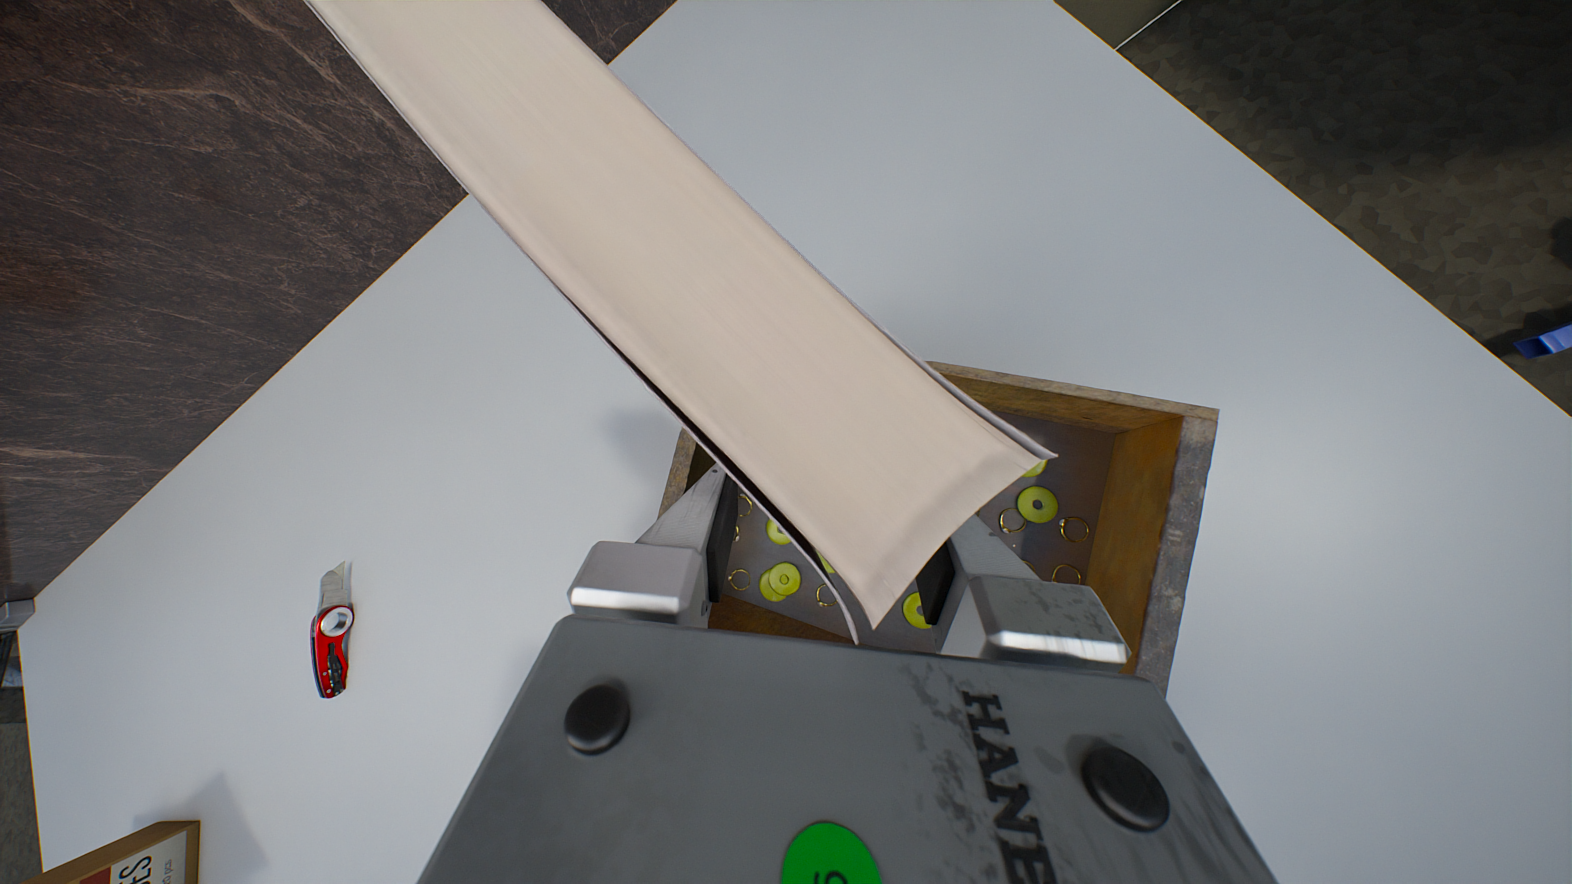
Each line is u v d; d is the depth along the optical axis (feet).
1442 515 1.050
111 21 1.218
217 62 1.372
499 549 1.774
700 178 0.188
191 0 1.258
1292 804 1.059
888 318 1.465
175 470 2.422
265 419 2.268
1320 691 1.070
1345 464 1.109
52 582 2.612
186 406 2.190
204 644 2.182
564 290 0.186
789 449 0.171
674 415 0.176
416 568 1.878
